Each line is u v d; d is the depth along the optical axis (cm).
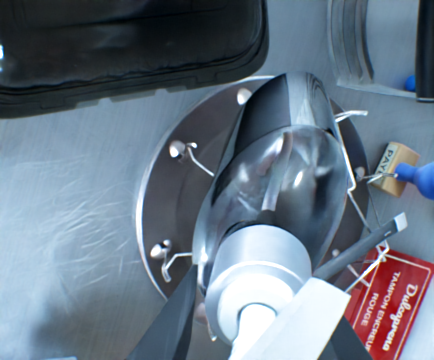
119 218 43.6
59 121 40.1
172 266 45.6
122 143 42.4
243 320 12.4
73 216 42.0
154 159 43.0
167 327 14.0
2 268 40.5
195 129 43.9
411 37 52.3
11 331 41.8
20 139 39.2
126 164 42.9
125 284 45.0
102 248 43.5
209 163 45.4
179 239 45.4
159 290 45.6
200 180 45.4
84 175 41.7
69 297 43.2
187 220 45.6
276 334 9.7
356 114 46.4
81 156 41.3
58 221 41.6
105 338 45.2
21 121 39.0
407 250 58.0
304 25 47.1
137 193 43.8
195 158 44.5
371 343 56.3
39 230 41.1
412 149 55.3
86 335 44.5
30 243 41.0
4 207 39.7
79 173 41.5
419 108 54.6
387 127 53.4
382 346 57.1
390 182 52.1
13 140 39.0
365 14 48.8
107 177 42.5
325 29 48.1
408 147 55.0
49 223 41.3
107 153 42.1
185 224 45.6
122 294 45.1
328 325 9.5
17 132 39.0
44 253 41.6
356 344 14.1
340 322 14.8
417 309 58.2
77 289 43.3
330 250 52.5
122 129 42.2
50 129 39.9
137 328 46.3
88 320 44.3
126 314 45.6
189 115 43.5
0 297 40.9
